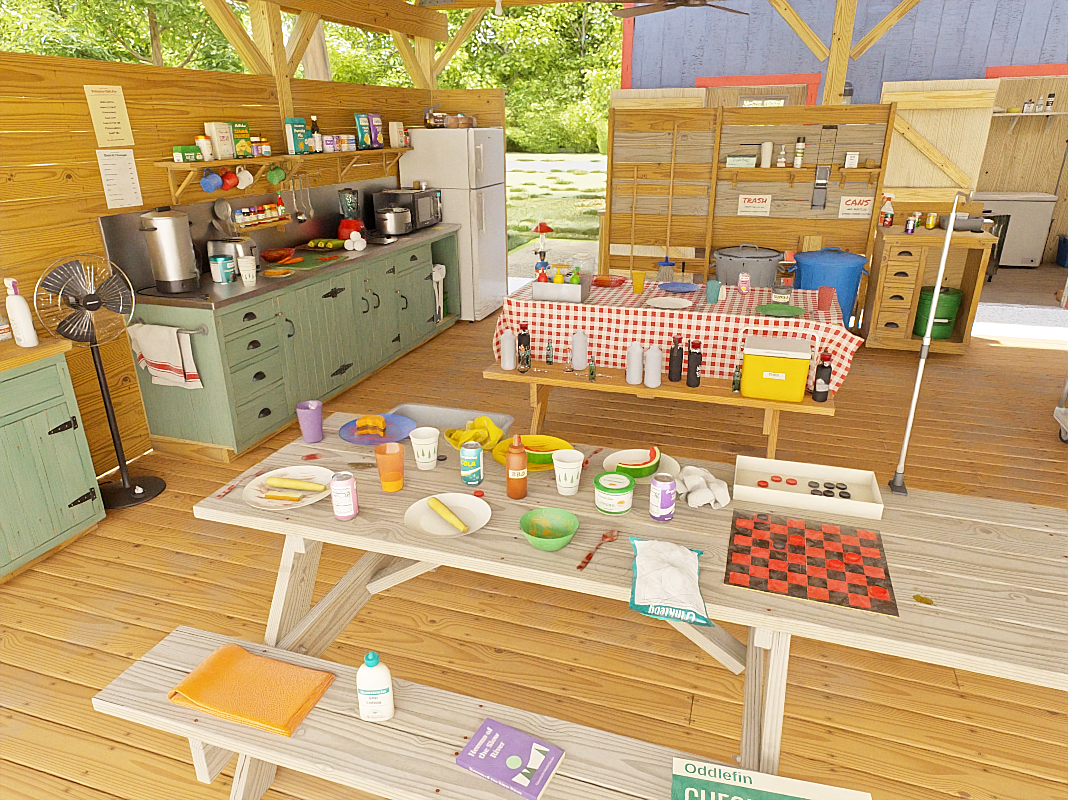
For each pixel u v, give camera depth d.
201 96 4.129
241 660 1.828
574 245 10.691
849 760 2.086
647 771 1.533
